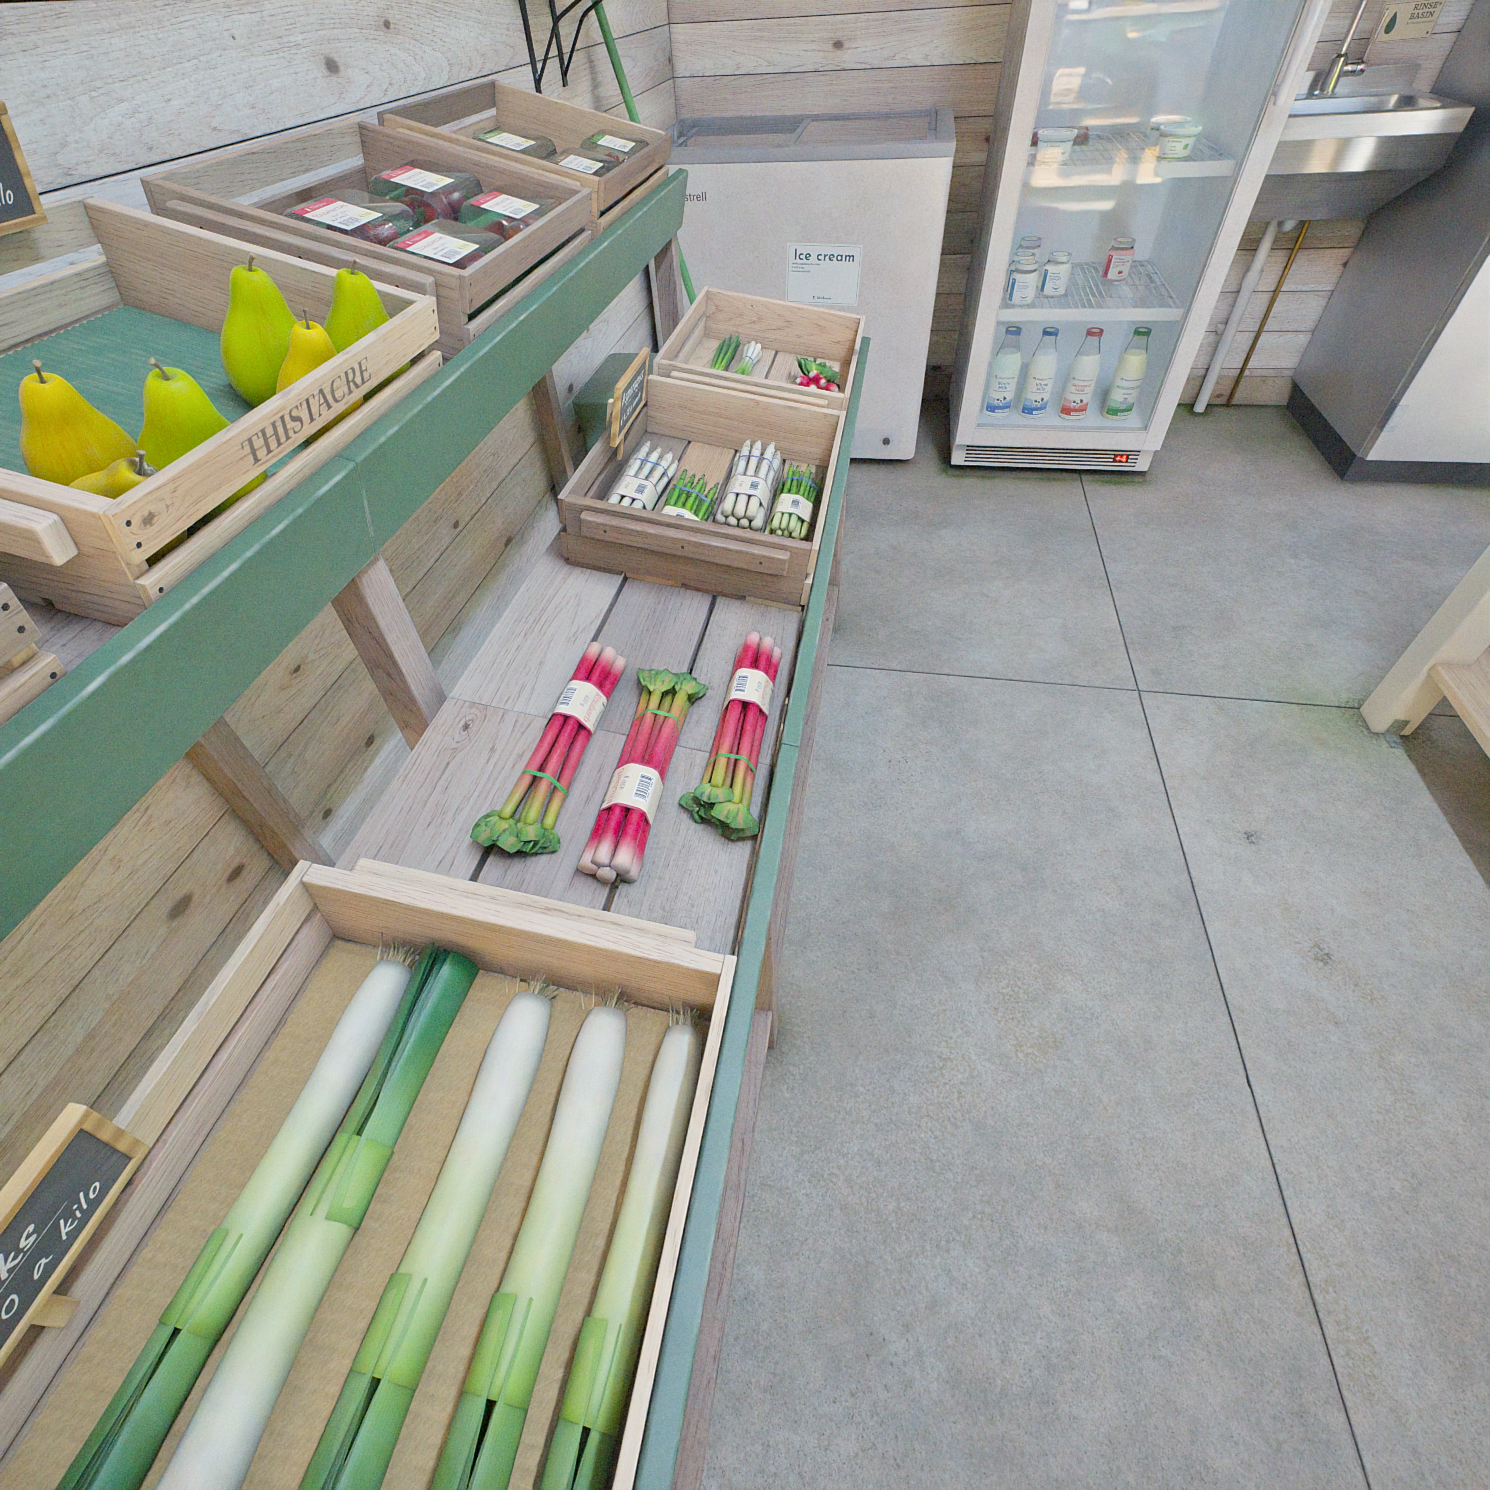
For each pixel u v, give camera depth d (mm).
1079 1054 1150
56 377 446
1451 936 1260
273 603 507
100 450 467
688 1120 466
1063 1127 1080
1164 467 2417
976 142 2335
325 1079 454
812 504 986
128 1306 403
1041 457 2372
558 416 1647
